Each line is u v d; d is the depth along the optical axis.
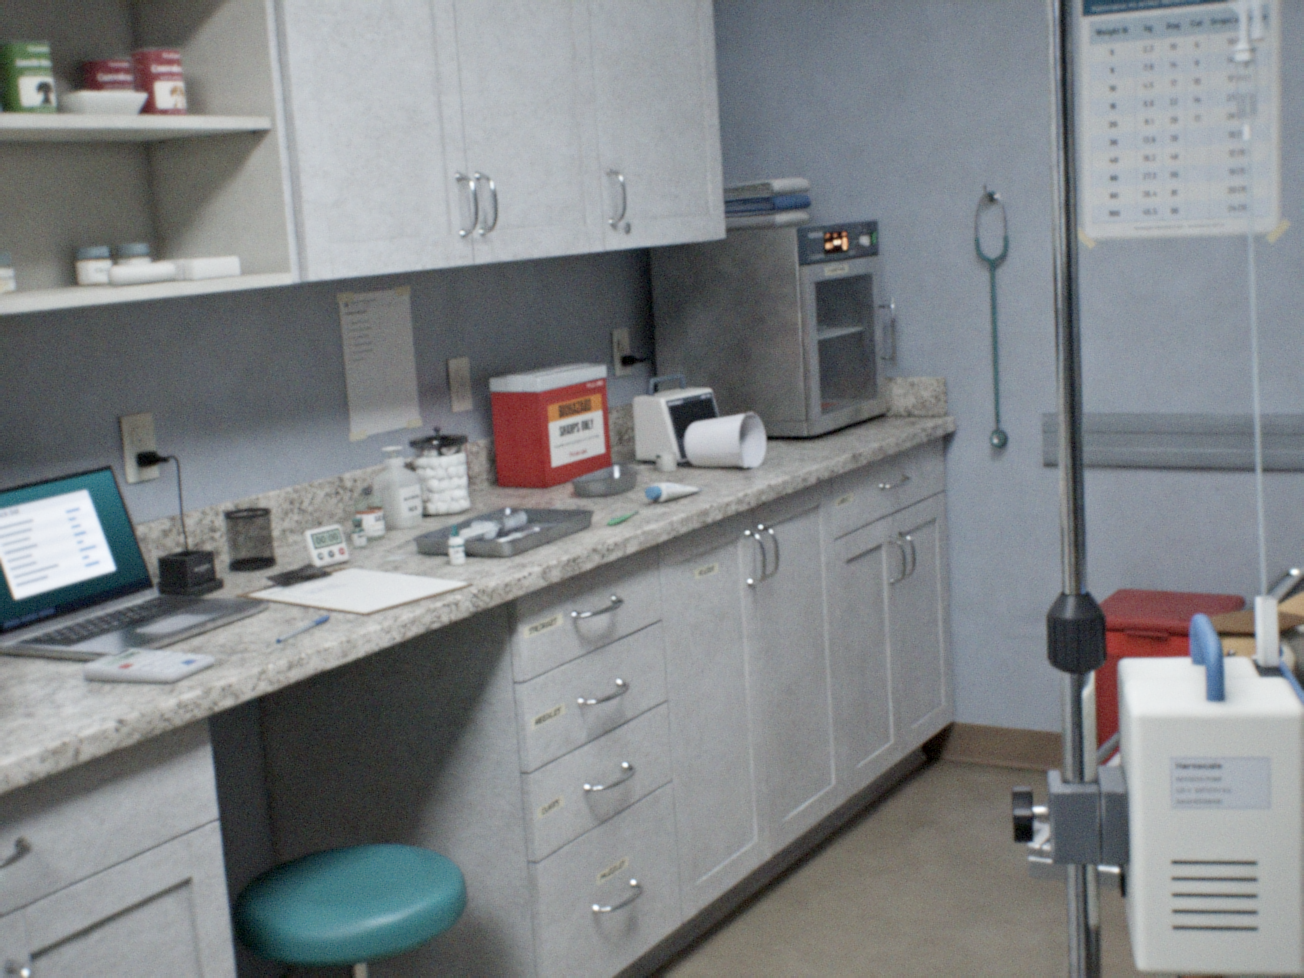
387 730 3.121
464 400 3.775
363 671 3.127
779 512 3.742
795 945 3.581
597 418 3.900
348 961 2.582
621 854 3.233
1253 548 4.191
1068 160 1.285
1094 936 1.375
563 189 3.520
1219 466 4.180
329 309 3.413
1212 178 4.096
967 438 4.512
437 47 3.153
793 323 4.163
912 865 3.964
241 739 3.239
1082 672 1.337
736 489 3.573
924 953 3.505
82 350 2.902
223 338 3.174
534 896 3.016
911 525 4.356
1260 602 1.354
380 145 3.039
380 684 3.112
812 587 3.906
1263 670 1.355
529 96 3.412
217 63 2.881
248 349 3.228
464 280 3.776
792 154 4.628
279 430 3.303
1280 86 3.988
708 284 4.261
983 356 4.453
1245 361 4.129
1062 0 1.267
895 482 4.264
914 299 4.522
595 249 3.610
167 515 3.070
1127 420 4.272
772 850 3.755
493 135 3.316
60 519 2.695
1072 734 1.351
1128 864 1.361
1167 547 4.296
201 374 3.130
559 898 3.062
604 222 3.637
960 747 4.663
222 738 3.198
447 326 3.730
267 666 2.381
